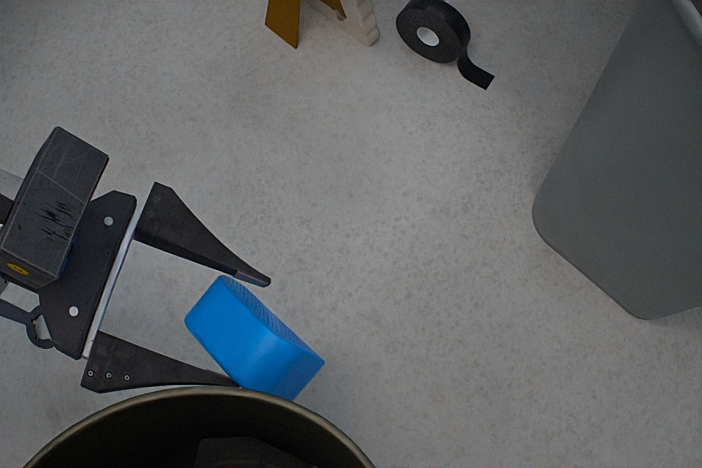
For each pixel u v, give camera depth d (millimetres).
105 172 619
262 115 640
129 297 573
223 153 625
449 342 559
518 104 646
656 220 391
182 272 582
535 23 687
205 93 650
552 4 699
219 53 669
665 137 313
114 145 630
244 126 635
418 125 635
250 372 328
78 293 306
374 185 612
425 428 532
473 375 548
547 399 539
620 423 528
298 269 583
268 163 620
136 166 621
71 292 304
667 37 265
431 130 633
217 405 283
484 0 698
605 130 377
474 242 592
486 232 595
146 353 317
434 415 536
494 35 678
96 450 291
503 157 623
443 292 575
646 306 516
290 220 599
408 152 624
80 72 665
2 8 713
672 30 258
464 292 575
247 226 597
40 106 650
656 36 276
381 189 610
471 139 630
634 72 314
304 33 677
